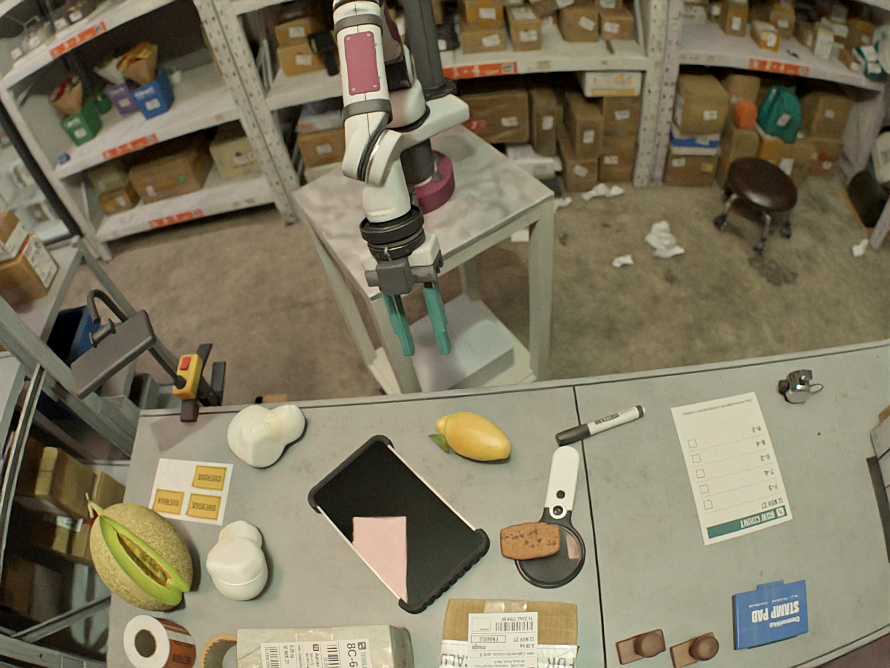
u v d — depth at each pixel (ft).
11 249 3.176
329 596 2.167
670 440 2.369
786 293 6.186
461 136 3.912
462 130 3.957
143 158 7.625
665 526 2.149
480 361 4.988
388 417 2.633
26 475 2.492
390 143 1.662
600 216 7.288
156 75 6.463
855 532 1.910
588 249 6.972
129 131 6.582
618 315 6.340
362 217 3.527
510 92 6.739
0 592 2.327
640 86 6.193
